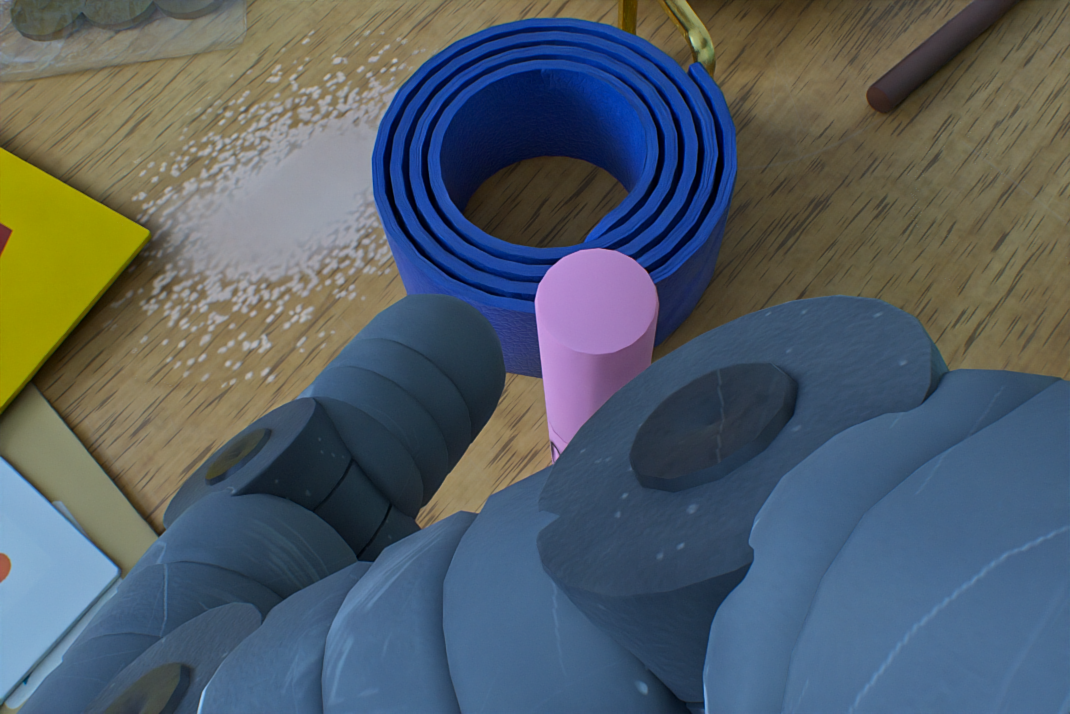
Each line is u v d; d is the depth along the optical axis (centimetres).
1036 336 21.4
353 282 23.4
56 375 22.9
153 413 22.3
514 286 19.2
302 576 6.9
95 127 26.0
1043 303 21.7
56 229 23.9
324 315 23.0
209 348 22.9
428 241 19.8
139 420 22.3
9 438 22.1
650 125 20.6
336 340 22.7
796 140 24.1
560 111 22.7
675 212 19.6
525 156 24.2
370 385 8.4
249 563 6.7
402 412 8.4
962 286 22.0
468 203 24.1
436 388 8.7
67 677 5.9
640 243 19.4
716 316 22.2
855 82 24.7
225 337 23.0
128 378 22.7
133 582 6.6
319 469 7.6
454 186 22.4
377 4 27.1
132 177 25.2
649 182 20.0
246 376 22.5
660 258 19.2
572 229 23.5
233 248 24.0
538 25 22.0
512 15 26.5
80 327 23.4
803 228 23.0
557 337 14.1
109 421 22.3
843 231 22.9
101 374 22.8
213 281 23.6
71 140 25.9
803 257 22.7
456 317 9.2
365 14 27.0
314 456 7.6
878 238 22.7
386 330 9.0
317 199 24.4
